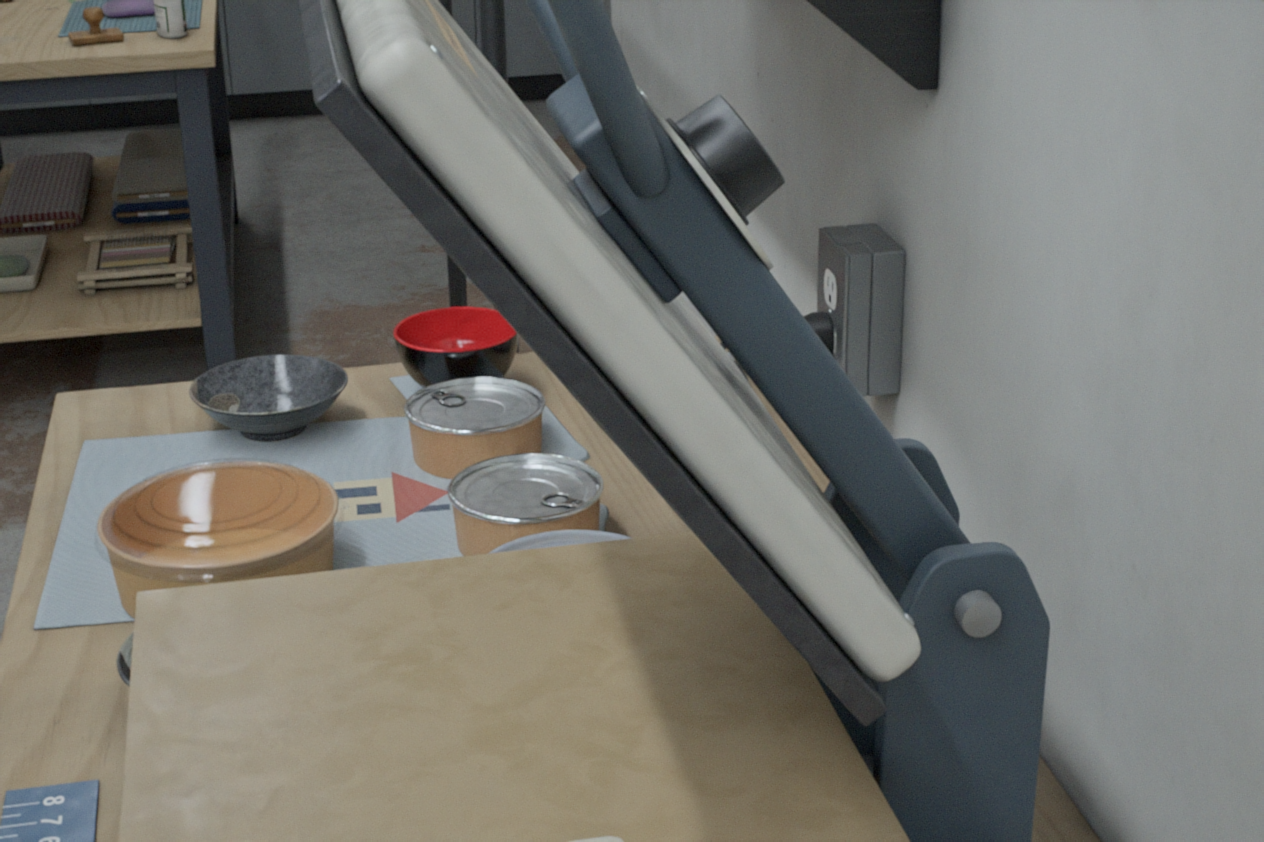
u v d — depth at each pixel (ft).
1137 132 3.329
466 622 3.706
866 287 4.666
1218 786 3.248
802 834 3.043
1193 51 3.094
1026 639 3.253
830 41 5.115
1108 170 3.462
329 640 3.649
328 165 18.300
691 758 3.251
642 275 2.996
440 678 3.511
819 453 3.147
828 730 3.326
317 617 3.733
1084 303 3.625
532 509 4.856
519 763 3.247
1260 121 2.902
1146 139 3.296
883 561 3.668
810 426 3.122
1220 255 3.071
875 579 2.795
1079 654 3.806
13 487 11.575
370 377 6.121
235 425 5.520
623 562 3.929
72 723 4.218
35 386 13.113
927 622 3.198
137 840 3.053
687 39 6.869
